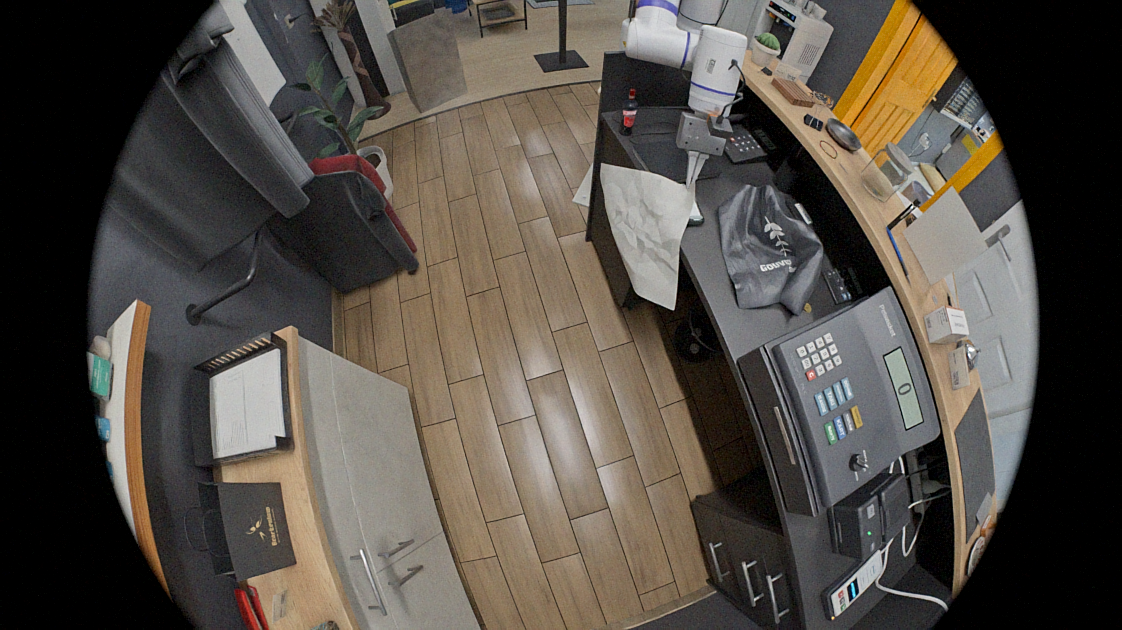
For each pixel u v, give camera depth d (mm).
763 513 766
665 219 792
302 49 1103
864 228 541
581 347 1472
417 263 1508
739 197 749
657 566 1157
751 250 748
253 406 545
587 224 1522
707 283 733
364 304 1537
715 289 728
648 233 848
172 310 485
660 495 1262
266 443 520
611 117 925
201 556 345
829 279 734
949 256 395
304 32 1163
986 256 678
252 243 887
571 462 1312
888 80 1040
